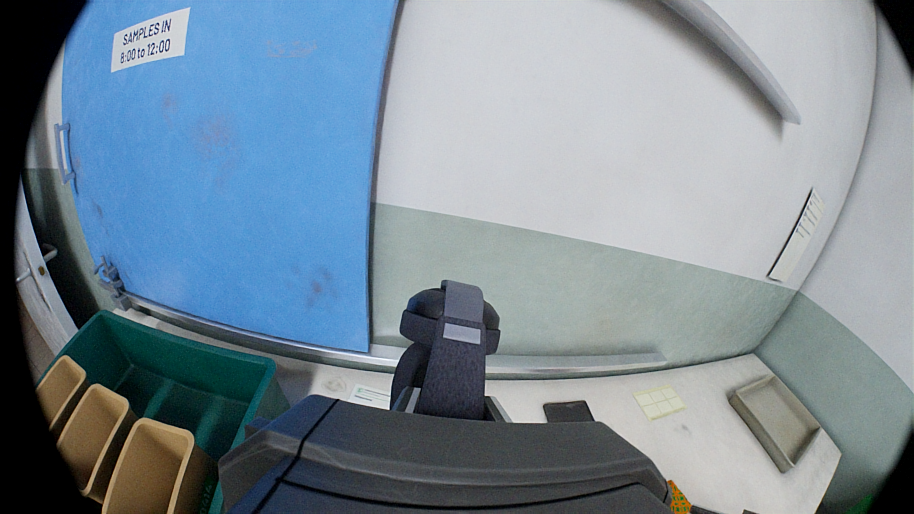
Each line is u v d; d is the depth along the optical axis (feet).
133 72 0.400
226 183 0.750
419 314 0.573
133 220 0.695
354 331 1.183
